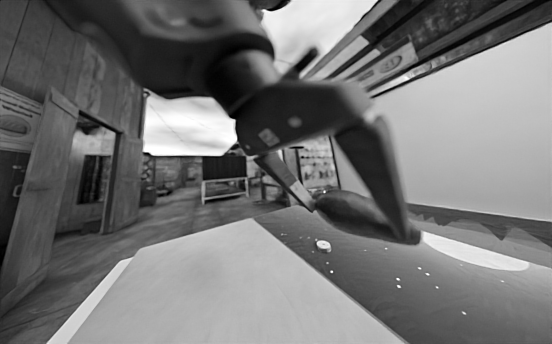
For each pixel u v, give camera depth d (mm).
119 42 55
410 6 947
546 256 312
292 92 65
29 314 780
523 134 518
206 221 2124
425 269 296
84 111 1431
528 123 510
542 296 226
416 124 771
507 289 241
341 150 77
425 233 442
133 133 2494
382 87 2152
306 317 217
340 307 229
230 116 104
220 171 3626
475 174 606
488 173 579
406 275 284
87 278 1040
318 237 459
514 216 525
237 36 71
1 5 852
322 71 1537
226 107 92
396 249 370
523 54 519
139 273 340
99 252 1406
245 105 95
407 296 240
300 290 265
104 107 1753
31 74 1002
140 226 2088
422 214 600
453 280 265
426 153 737
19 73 936
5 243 873
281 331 200
